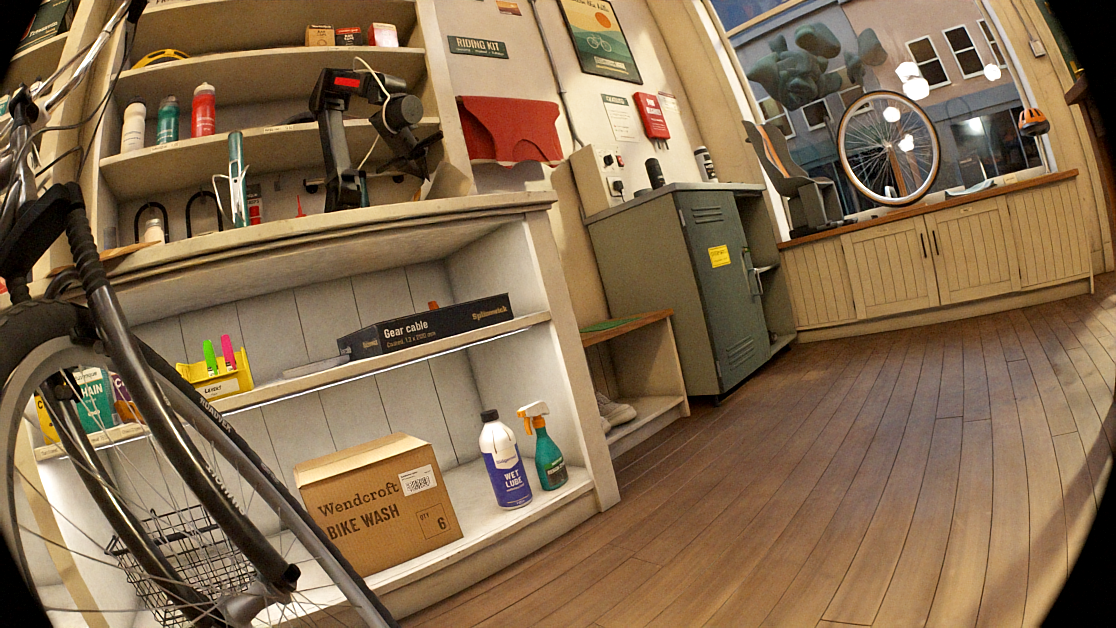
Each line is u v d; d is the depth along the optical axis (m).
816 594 0.525
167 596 0.254
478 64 1.776
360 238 0.839
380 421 1.336
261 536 0.321
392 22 1.381
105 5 0.708
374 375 1.352
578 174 1.958
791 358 1.989
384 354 0.857
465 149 1.344
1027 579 0.246
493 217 1.033
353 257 1.091
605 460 1.120
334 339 1.289
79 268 0.264
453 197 0.940
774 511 0.828
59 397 0.235
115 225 0.843
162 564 0.264
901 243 1.632
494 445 1.015
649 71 2.560
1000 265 1.228
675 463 1.274
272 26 1.123
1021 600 0.222
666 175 2.440
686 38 2.639
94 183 0.663
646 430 1.569
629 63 2.421
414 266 1.485
